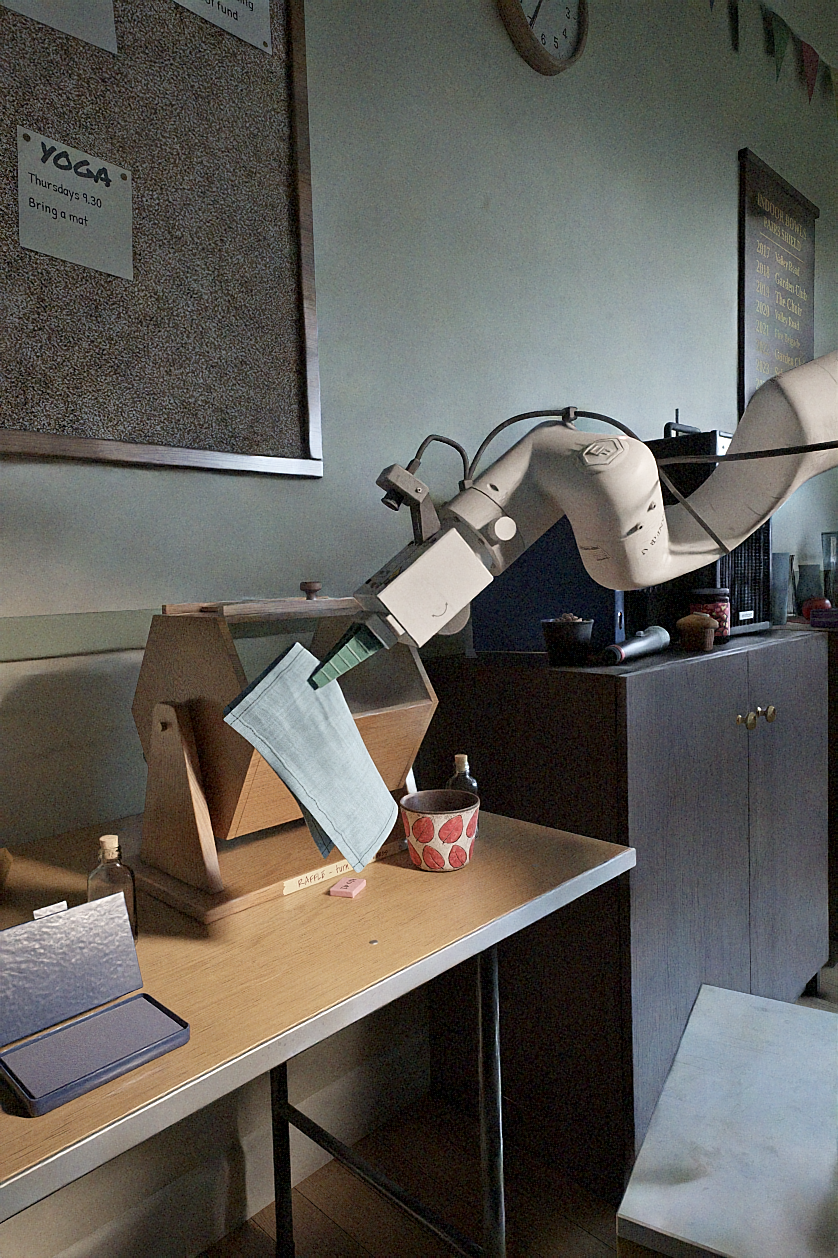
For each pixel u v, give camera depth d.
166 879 0.832
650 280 2.165
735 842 1.512
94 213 1.080
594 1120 1.311
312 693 0.648
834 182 3.148
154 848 0.862
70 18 1.054
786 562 2.303
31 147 1.022
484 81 1.662
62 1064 0.530
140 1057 0.539
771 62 2.687
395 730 0.904
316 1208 1.311
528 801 1.361
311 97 1.350
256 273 1.264
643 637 1.434
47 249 1.038
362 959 0.680
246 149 1.246
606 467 0.600
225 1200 1.264
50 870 0.915
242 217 1.244
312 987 0.637
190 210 1.181
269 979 0.652
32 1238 1.072
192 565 1.211
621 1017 1.266
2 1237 1.046
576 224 1.911
